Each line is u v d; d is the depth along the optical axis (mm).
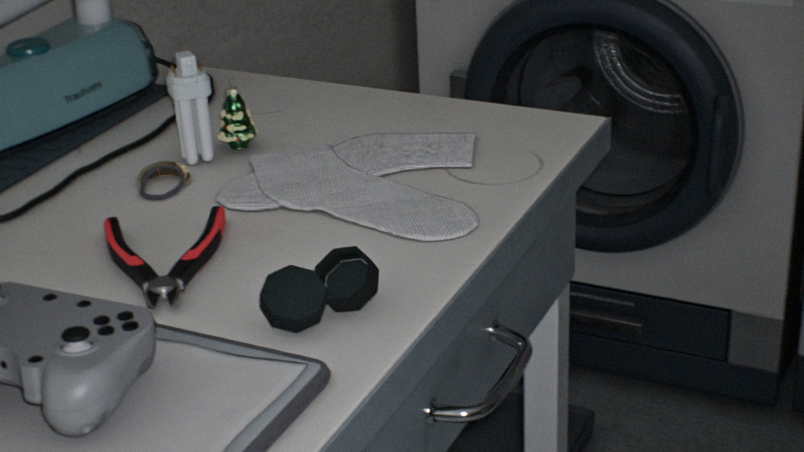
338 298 949
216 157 1216
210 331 930
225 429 797
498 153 1195
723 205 2204
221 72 1430
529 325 1180
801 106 2073
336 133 1256
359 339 911
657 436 2303
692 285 2294
